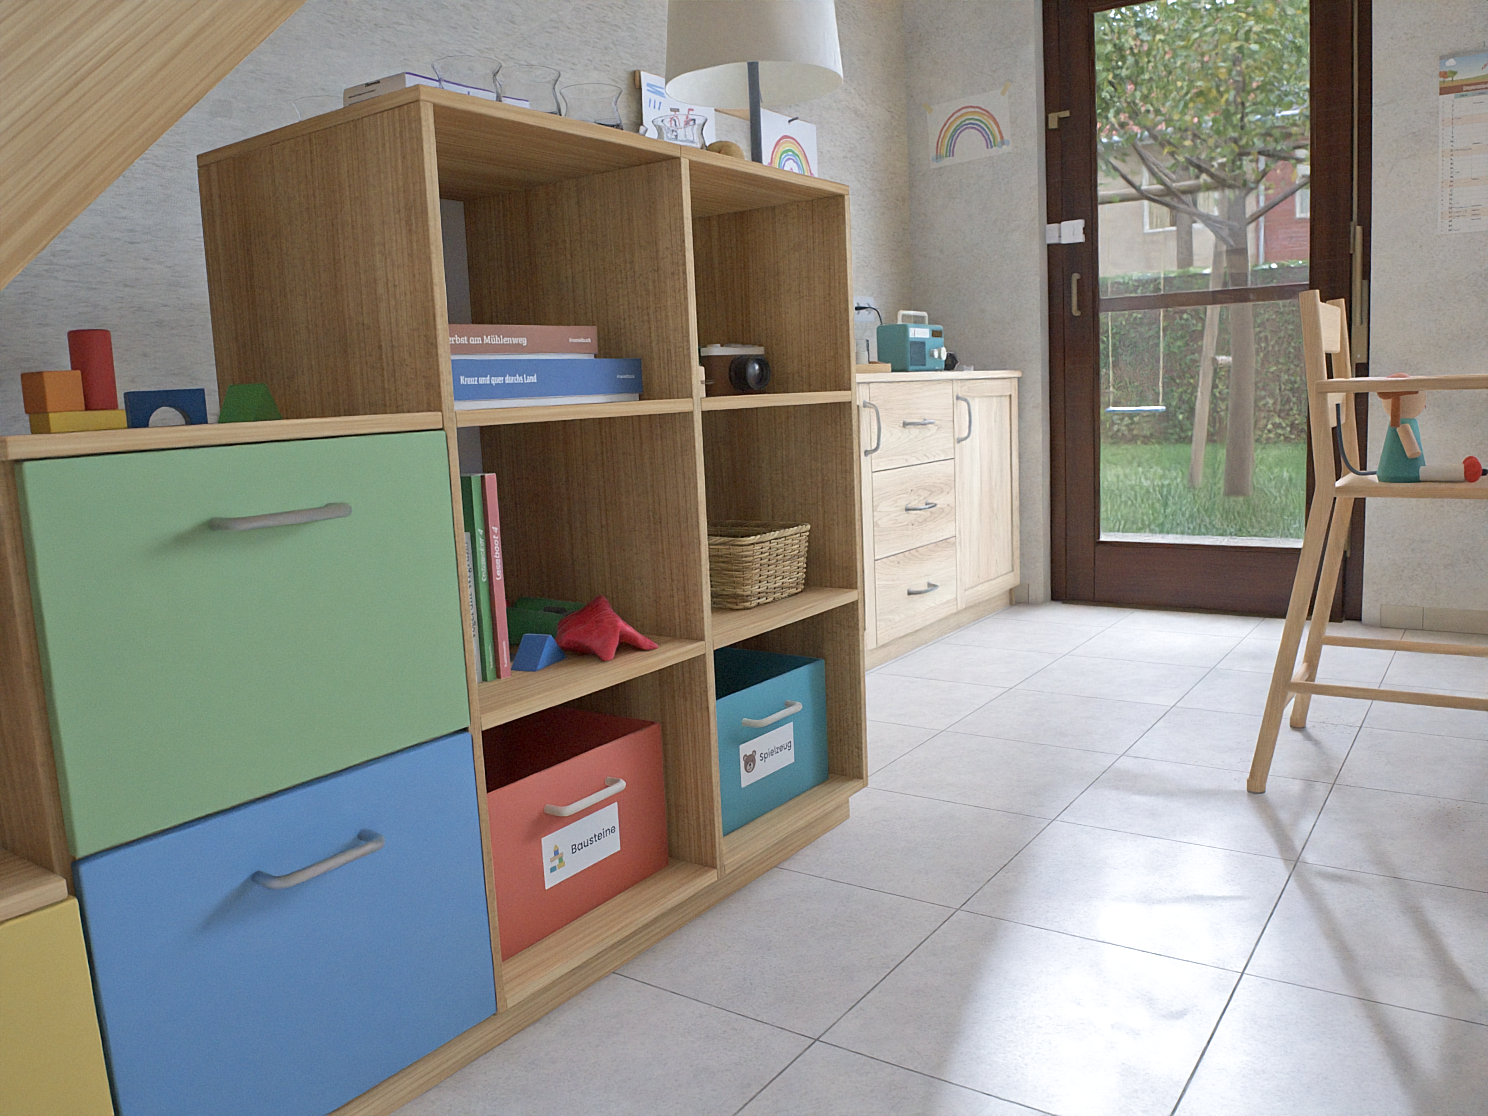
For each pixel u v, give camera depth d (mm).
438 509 1215
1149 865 1784
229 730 1027
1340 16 3193
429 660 1214
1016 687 2874
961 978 1473
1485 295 3049
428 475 1202
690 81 2280
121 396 1800
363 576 1140
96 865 931
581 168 1563
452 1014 1261
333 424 1103
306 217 1300
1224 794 2068
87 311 1748
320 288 1303
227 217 1391
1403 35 3063
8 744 939
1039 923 1612
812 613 1853
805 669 1951
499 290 1750
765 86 2334
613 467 1669
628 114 2765
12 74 844
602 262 1625
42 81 862
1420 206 3106
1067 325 3793
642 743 1622
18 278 1661
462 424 1236
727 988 1477
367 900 1161
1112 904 1658
